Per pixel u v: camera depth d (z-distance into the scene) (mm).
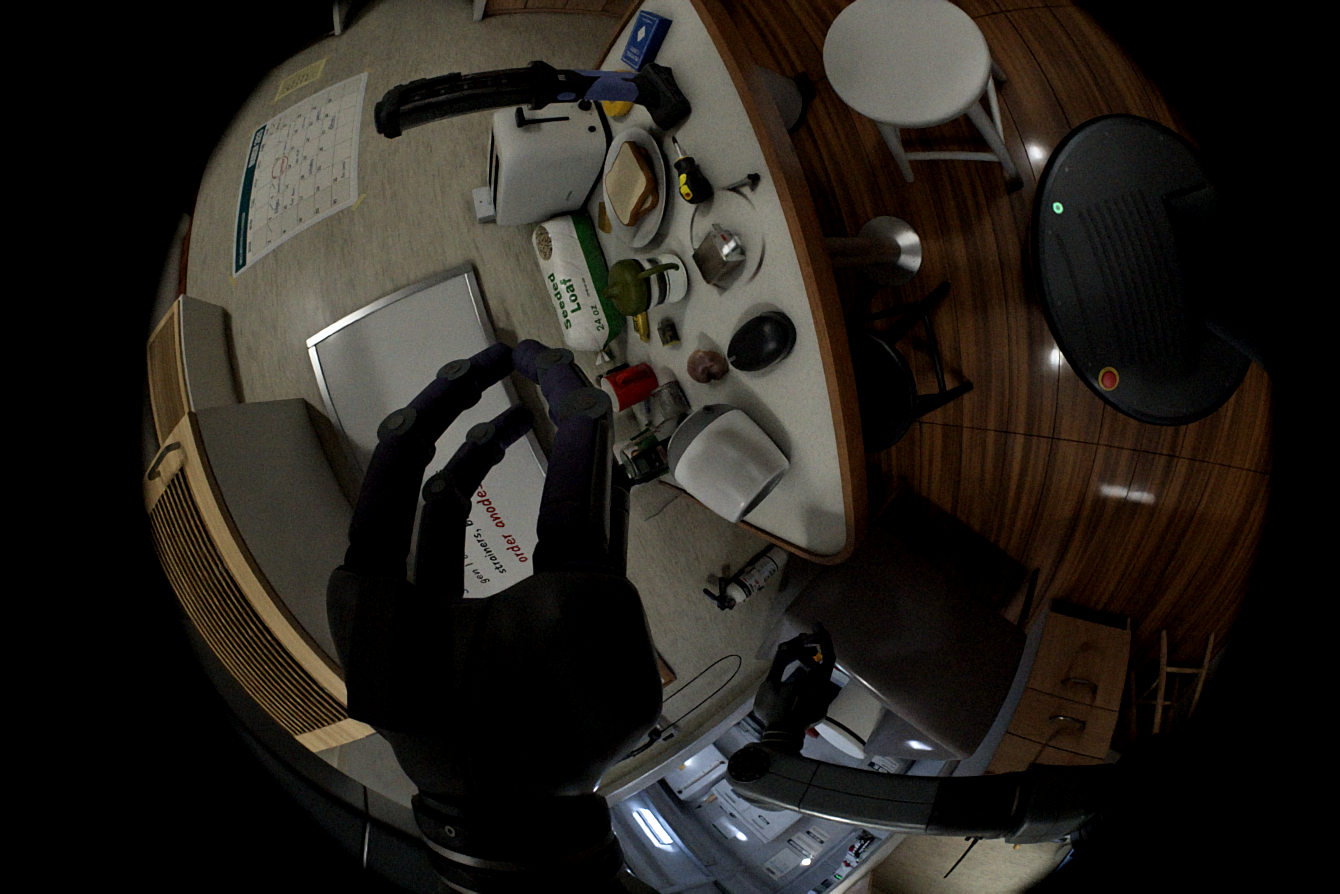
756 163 265
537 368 136
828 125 692
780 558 1160
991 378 706
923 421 946
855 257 622
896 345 918
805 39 521
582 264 567
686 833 1189
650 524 916
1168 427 261
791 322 334
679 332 516
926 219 656
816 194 866
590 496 90
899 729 605
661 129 325
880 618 675
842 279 961
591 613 62
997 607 872
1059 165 218
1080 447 524
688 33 203
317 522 298
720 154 288
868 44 239
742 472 374
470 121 450
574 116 353
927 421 933
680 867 702
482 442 152
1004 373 668
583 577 67
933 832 77
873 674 571
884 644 621
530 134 324
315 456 355
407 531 78
